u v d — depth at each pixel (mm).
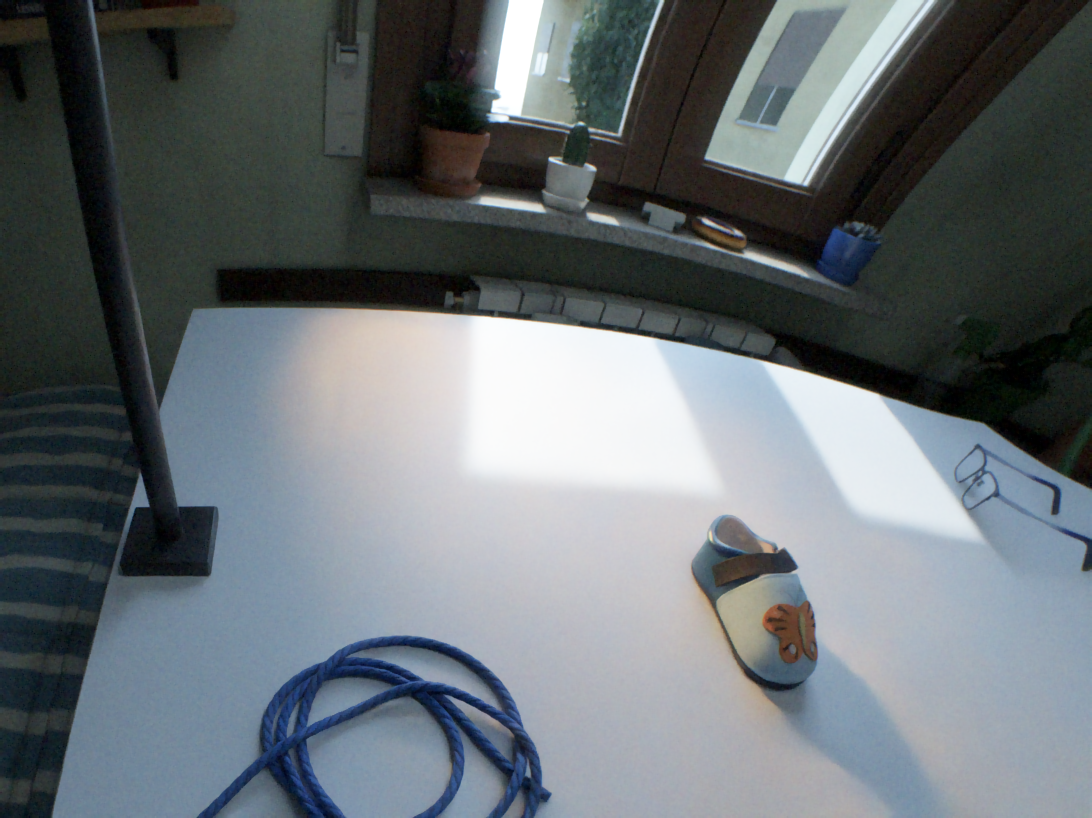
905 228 765
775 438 510
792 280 766
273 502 420
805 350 1006
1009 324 886
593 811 292
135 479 969
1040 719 324
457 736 309
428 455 456
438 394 511
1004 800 286
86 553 840
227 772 302
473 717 322
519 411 500
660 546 405
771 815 288
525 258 948
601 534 410
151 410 298
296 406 493
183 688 330
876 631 368
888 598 389
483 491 432
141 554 372
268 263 974
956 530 456
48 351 1108
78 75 157
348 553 392
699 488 449
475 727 312
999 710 328
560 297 903
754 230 823
